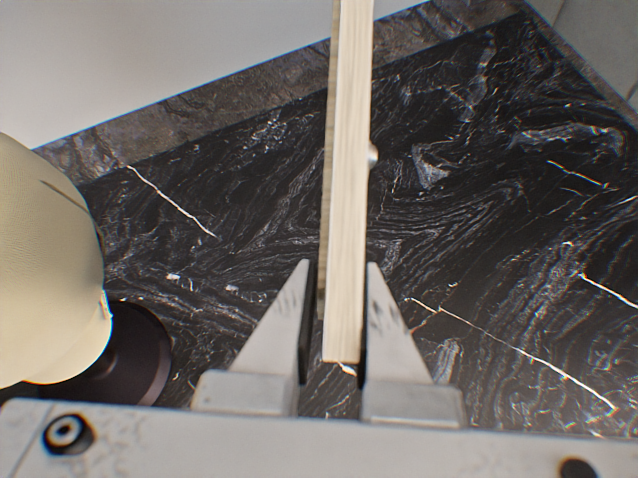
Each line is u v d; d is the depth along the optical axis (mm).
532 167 623
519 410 499
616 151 630
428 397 111
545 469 88
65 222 295
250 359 123
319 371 522
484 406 502
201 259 582
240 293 562
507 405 501
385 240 585
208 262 580
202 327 546
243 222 602
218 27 637
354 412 503
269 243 588
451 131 651
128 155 651
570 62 698
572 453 90
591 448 91
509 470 88
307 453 91
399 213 600
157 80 661
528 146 637
